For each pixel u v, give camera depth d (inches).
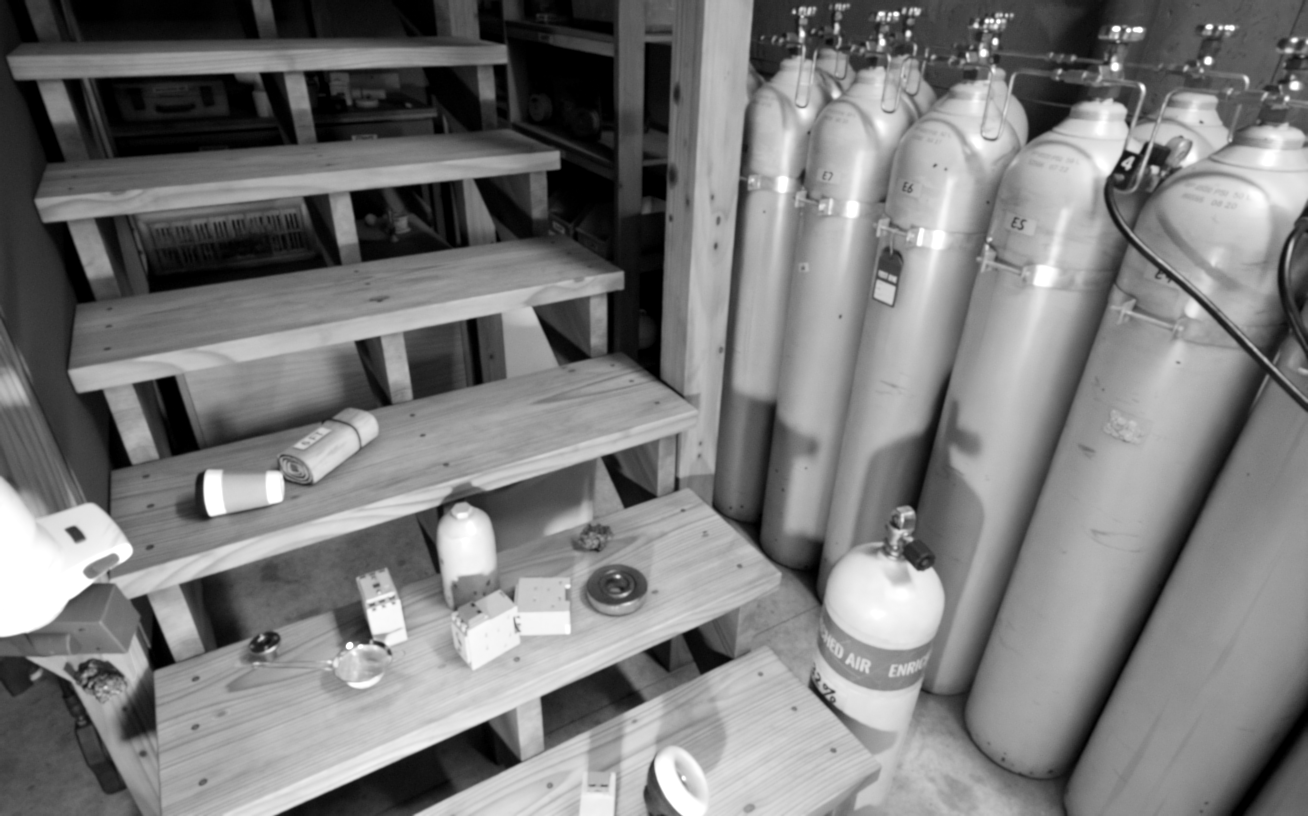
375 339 53.52
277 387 81.46
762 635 75.51
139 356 43.94
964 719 67.40
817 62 80.01
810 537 81.12
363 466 47.18
